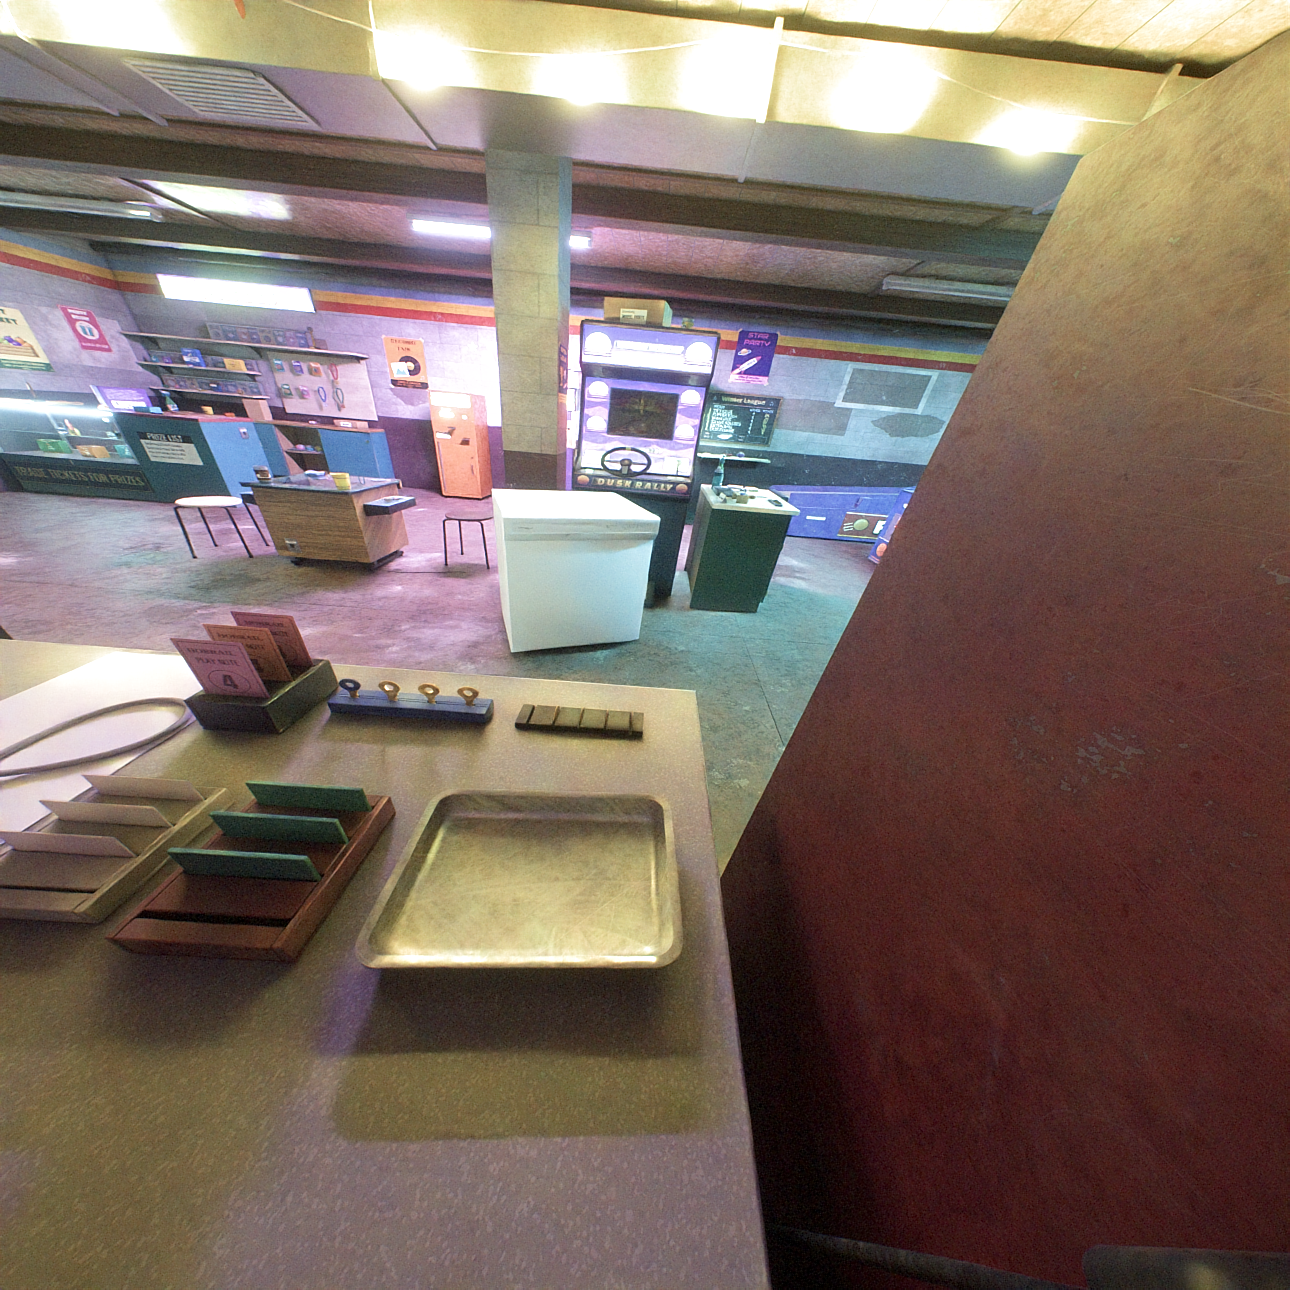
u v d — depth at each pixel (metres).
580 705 0.575
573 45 1.363
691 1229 0.208
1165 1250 0.085
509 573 1.784
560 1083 0.250
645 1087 0.251
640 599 2.087
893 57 1.328
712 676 2.074
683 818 0.425
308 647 2.010
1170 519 0.163
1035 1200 0.177
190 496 4.068
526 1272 0.194
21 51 1.441
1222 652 0.144
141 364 4.871
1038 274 0.238
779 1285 0.359
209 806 0.373
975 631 0.248
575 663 2.077
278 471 5.395
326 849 0.335
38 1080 0.234
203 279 4.494
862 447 5.352
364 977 0.288
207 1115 0.228
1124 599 0.175
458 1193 0.212
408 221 3.166
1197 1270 0.079
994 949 0.210
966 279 3.296
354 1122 0.230
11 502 3.686
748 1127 0.241
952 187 1.723
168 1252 0.192
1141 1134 0.147
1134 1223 0.146
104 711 0.484
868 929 0.307
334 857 0.330
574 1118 0.238
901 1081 0.257
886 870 0.296
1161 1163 0.142
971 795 0.235
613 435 2.467
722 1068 0.262
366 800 0.363
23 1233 0.193
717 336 2.092
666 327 2.080
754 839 0.562
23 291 3.918
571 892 0.348
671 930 0.309
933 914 0.250
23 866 0.313
